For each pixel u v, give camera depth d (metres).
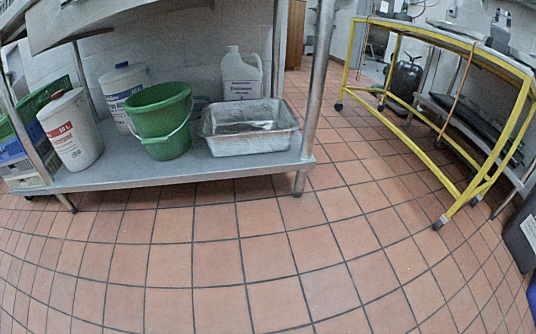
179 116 0.539
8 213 0.429
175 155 0.603
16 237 0.364
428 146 1.114
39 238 0.433
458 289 0.390
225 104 0.731
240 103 0.742
